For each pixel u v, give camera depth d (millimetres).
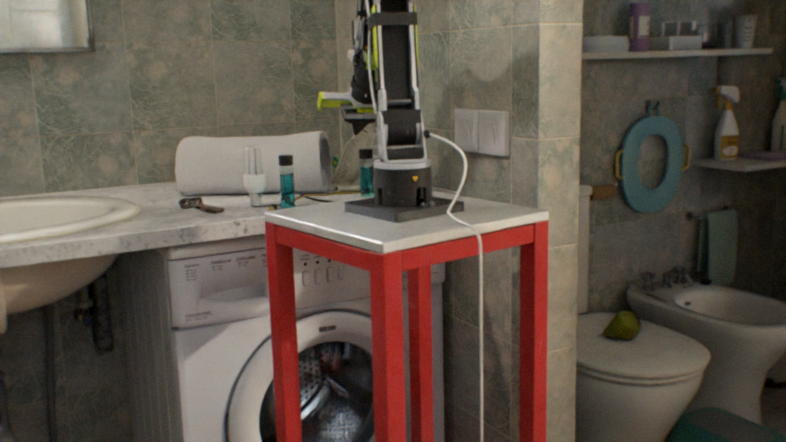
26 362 1876
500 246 1244
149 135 1933
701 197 2923
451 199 1336
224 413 1568
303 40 2087
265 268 1549
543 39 1439
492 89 1571
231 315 1529
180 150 1761
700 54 2580
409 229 1181
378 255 1110
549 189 1499
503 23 1518
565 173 1513
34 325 1872
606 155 2665
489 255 1644
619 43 2441
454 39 1664
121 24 1864
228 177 1735
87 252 1353
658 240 2848
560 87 1475
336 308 1665
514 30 1492
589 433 2089
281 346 1371
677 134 2756
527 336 1331
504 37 1520
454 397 1828
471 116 1624
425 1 1742
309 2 2079
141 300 1711
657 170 2792
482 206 1350
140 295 1712
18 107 1786
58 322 1897
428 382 1593
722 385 2503
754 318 2623
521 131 1508
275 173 1732
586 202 2405
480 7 1574
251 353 1579
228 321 1538
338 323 1632
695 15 2767
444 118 1730
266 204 1634
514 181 1544
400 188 1272
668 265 2893
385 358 1131
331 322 1625
